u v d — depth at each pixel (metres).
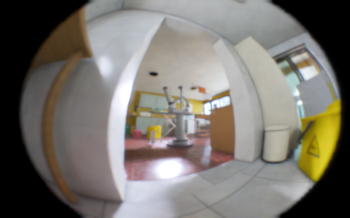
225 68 0.949
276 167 0.306
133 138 2.158
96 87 0.233
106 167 0.188
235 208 0.109
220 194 0.237
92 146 0.189
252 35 0.856
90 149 0.183
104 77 0.250
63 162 0.098
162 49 1.634
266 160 0.454
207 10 0.533
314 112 0.219
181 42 1.425
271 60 0.578
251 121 0.645
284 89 0.518
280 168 0.268
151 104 3.916
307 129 0.172
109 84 0.257
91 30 0.195
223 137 1.067
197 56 1.879
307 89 0.280
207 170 0.547
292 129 0.422
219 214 0.098
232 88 0.866
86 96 0.211
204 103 5.469
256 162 0.512
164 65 2.276
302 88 0.343
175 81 3.260
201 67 2.345
